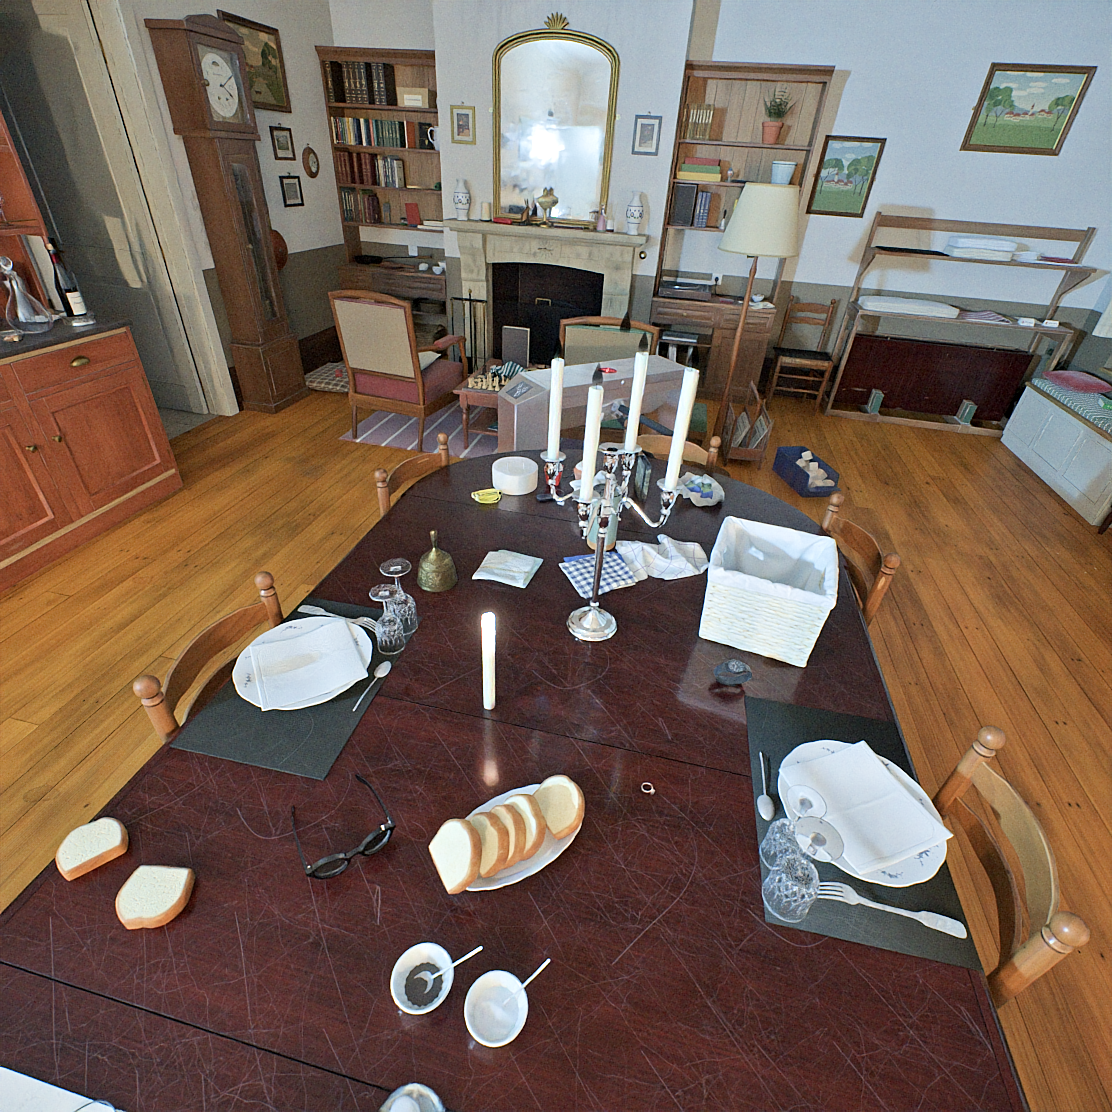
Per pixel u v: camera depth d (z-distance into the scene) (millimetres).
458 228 4596
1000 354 4605
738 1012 759
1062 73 3859
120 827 893
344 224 5157
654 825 969
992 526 3493
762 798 1012
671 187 4471
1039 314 4612
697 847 941
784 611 1232
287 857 892
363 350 3658
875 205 4466
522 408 2447
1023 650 2559
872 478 3967
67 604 2459
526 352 4138
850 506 3606
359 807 966
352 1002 745
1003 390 4737
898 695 2291
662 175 4289
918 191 4364
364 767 1029
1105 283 4416
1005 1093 706
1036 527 3514
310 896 847
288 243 4540
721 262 4901
